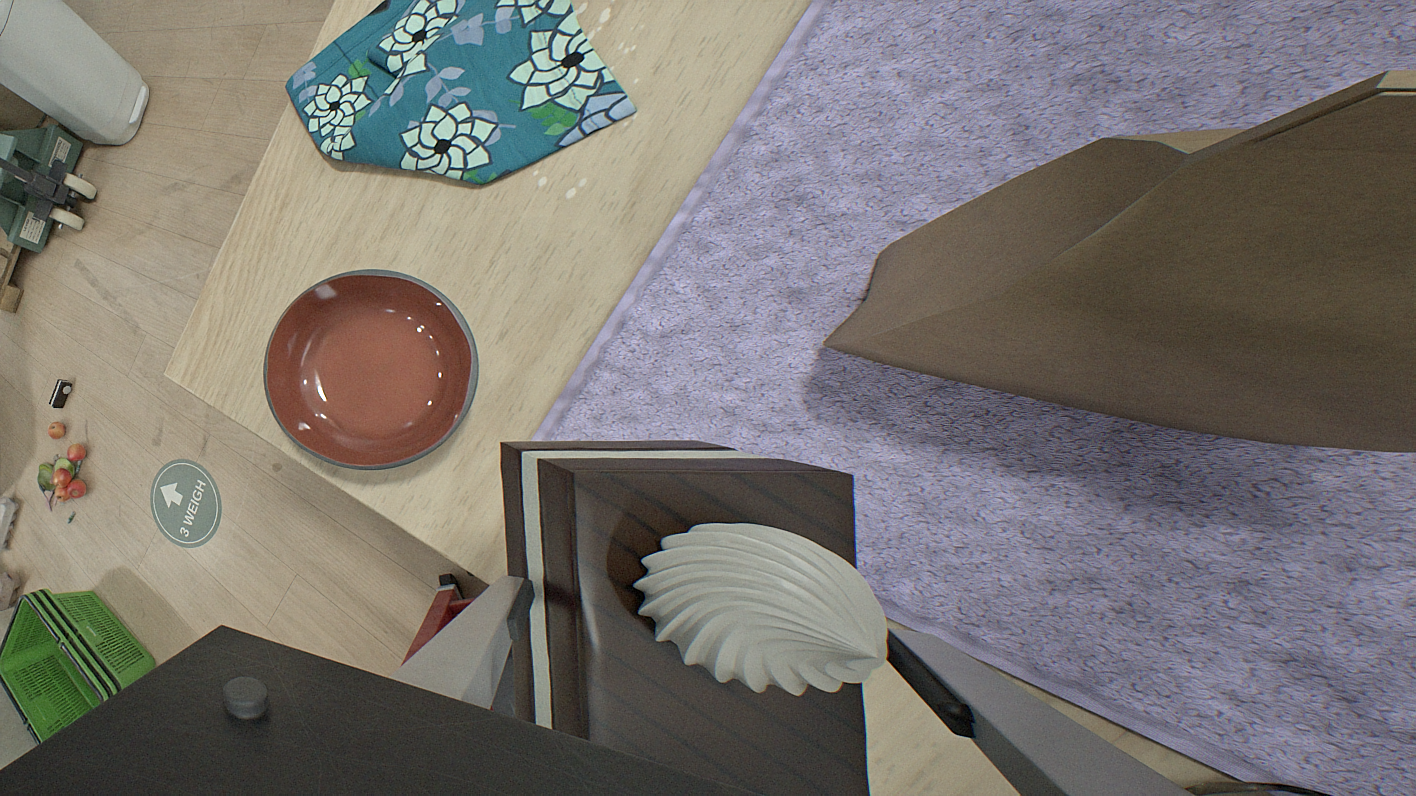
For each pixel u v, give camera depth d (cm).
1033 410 19.7
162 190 174.3
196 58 171.8
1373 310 10.8
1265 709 16.2
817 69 24.7
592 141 30.6
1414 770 14.7
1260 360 12.4
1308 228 10.7
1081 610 18.5
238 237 47.6
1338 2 16.8
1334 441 14.4
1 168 165.7
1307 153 10.0
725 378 25.4
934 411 21.2
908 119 22.6
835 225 23.7
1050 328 14.8
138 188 182.8
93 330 189.1
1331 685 15.6
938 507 20.8
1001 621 19.5
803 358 23.8
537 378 30.9
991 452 20.2
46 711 145.7
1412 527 15.1
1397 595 15.1
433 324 33.7
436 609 84.9
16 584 195.5
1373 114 8.9
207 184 160.8
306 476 125.8
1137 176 12.9
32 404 209.2
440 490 33.6
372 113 36.6
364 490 36.9
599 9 31.3
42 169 196.1
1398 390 11.8
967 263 17.0
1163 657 17.4
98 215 196.4
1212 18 18.2
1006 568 19.6
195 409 151.9
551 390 30.4
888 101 23.1
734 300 25.5
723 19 27.5
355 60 41.1
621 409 27.9
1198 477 17.4
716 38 27.6
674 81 28.5
